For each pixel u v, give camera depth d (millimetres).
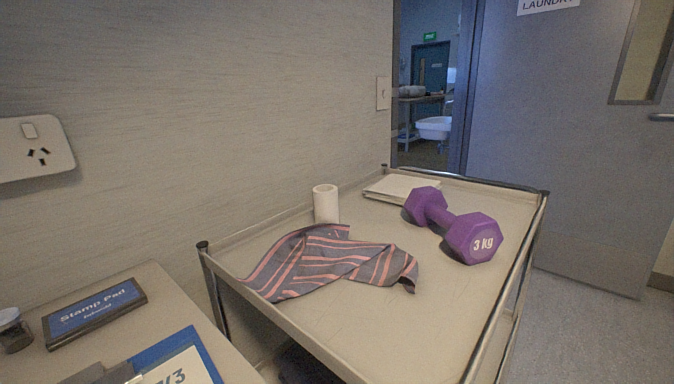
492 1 1553
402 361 324
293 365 550
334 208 588
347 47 834
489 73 1662
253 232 612
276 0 631
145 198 511
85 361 334
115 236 487
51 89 396
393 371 313
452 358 324
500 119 1693
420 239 570
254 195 687
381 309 400
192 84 534
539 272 1776
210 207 608
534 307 1512
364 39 885
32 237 411
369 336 358
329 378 520
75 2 398
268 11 622
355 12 831
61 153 394
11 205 389
